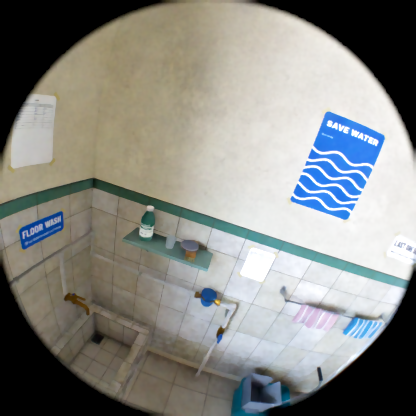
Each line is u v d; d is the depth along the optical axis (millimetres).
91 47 727
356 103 741
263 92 807
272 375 1409
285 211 963
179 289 1161
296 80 764
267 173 920
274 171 910
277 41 723
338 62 699
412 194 800
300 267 1040
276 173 912
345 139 800
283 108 813
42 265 882
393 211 851
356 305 1054
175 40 793
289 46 721
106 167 1071
